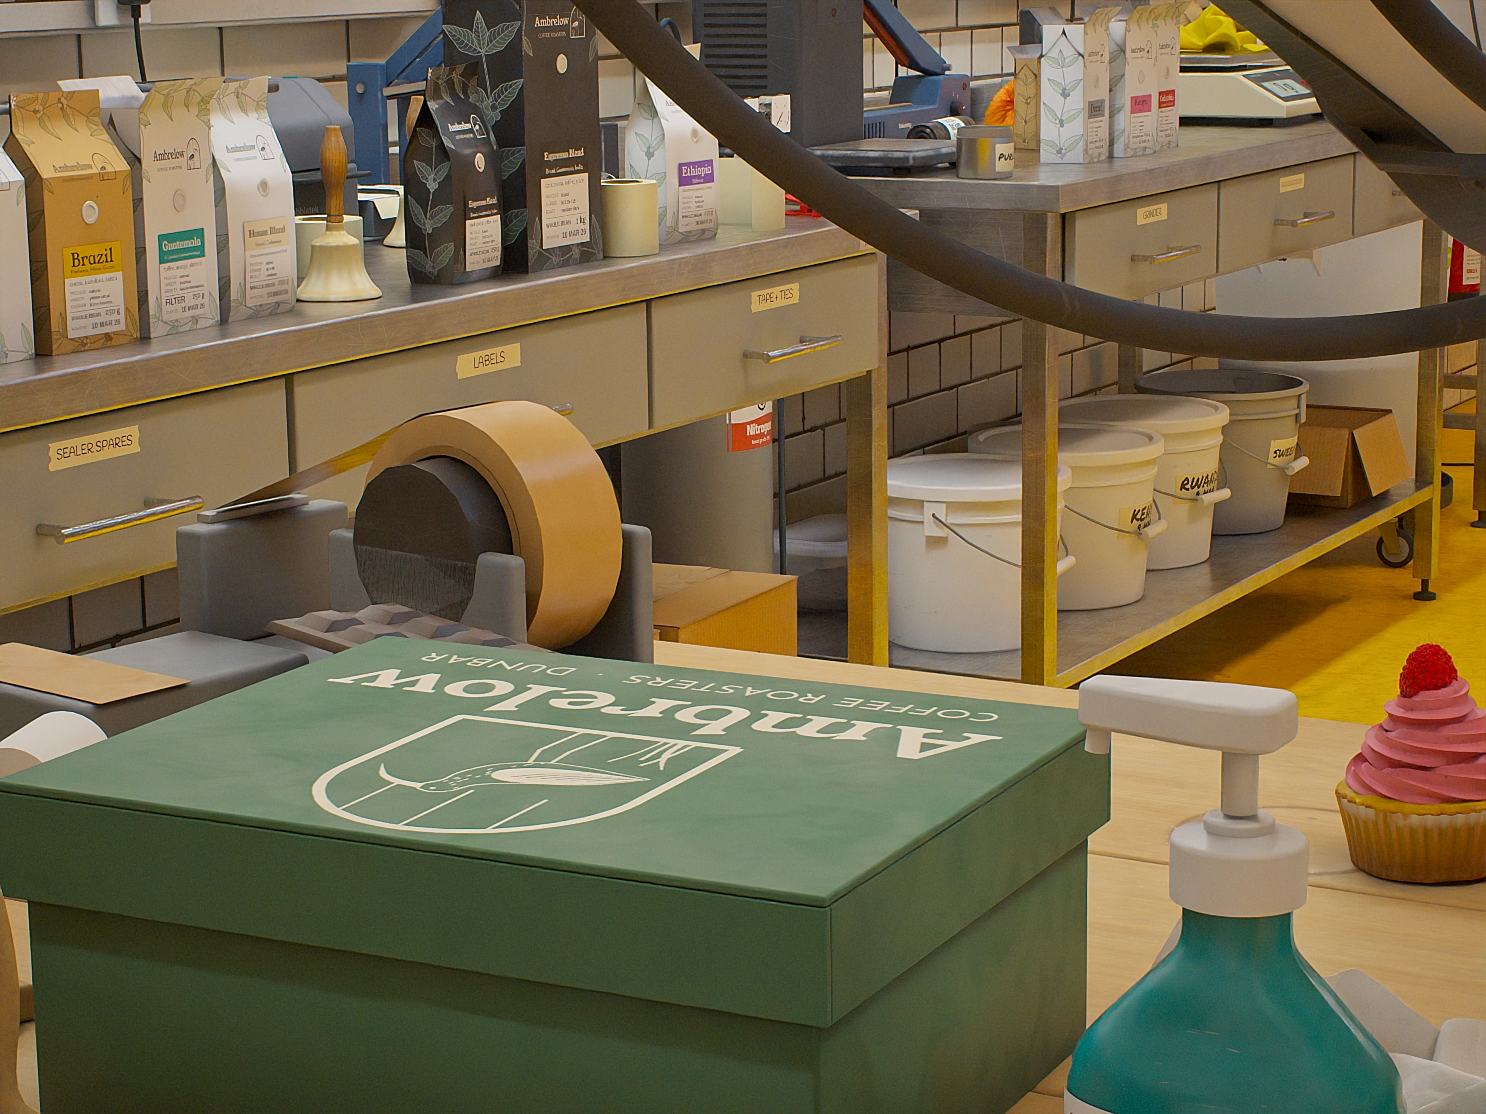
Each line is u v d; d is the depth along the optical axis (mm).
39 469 2464
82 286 2561
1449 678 1108
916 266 490
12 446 2435
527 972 805
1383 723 1118
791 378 3515
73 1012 886
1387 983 1000
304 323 2728
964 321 5459
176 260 2665
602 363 3168
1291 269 5906
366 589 1322
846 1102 794
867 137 4621
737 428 4093
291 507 1442
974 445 4706
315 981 844
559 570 1289
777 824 823
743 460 4107
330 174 2886
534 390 3064
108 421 2529
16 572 2452
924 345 5332
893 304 4308
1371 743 1111
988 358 5557
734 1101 789
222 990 859
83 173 2550
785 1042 779
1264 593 5814
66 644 3522
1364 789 1108
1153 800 1212
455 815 836
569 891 795
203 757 898
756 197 3480
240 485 2682
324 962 841
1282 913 695
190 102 2665
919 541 4390
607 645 1344
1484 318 534
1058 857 903
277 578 1424
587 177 3176
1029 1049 908
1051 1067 926
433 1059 831
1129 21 4456
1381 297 5897
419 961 821
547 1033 812
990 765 877
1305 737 1301
